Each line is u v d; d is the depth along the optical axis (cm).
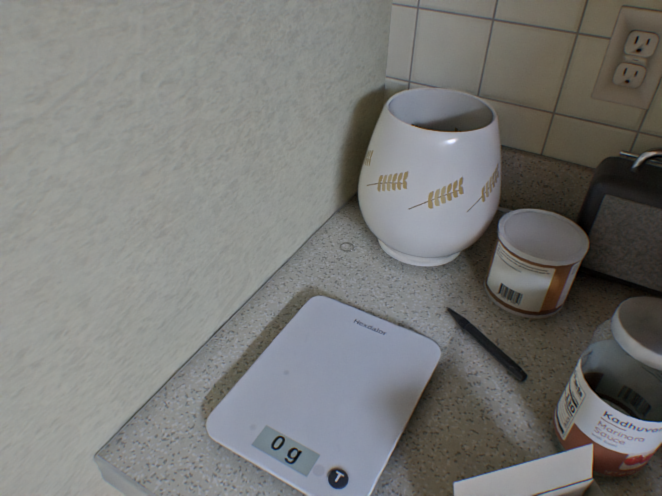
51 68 33.0
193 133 46.8
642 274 63.6
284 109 58.9
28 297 37.0
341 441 48.4
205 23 43.7
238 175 55.1
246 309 64.2
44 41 32.0
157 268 48.4
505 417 52.7
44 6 31.3
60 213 37.1
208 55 45.3
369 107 80.0
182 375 56.2
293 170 65.3
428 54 76.4
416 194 61.7
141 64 39.2
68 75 34.2
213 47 45.5
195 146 47.6
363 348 57.2
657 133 66.7
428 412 53.0
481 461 48.9
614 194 60.6
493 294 65.7
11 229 34.1
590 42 65.1
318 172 71.7
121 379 49.0
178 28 41.2
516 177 78.3
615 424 42.4
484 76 74.0
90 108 36.5
